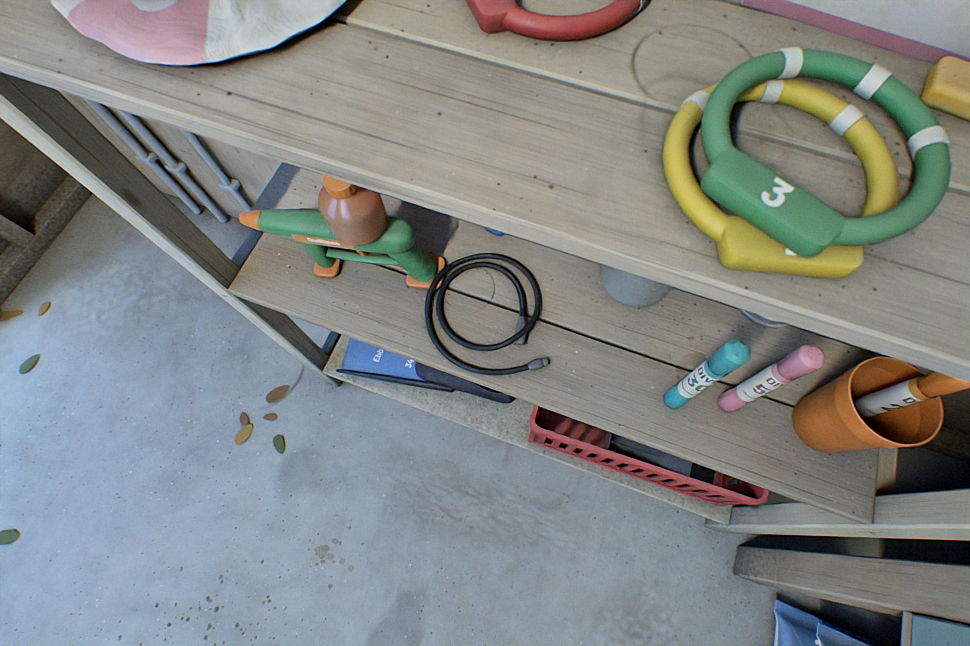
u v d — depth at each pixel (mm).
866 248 270
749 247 254
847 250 254
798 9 329
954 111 299
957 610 520
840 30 328
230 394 1158
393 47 326
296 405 1149
